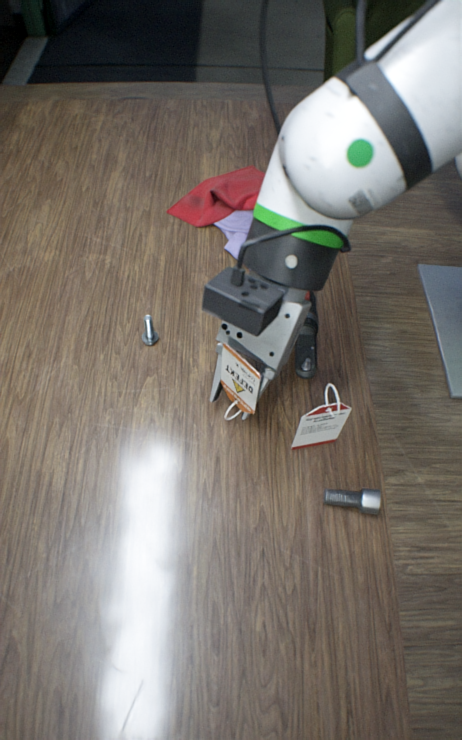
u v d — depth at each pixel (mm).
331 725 504
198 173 934
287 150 372
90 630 552
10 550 594
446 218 882
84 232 855
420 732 499
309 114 354
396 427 674
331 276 804
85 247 837
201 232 853
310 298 735
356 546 597
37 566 586
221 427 673
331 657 537
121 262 819
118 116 1037
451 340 732
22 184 925
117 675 529
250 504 623
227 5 3137
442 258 830
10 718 506
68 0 2893
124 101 1068
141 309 770
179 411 685
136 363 722
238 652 541
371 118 334
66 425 675
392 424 676
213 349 734
